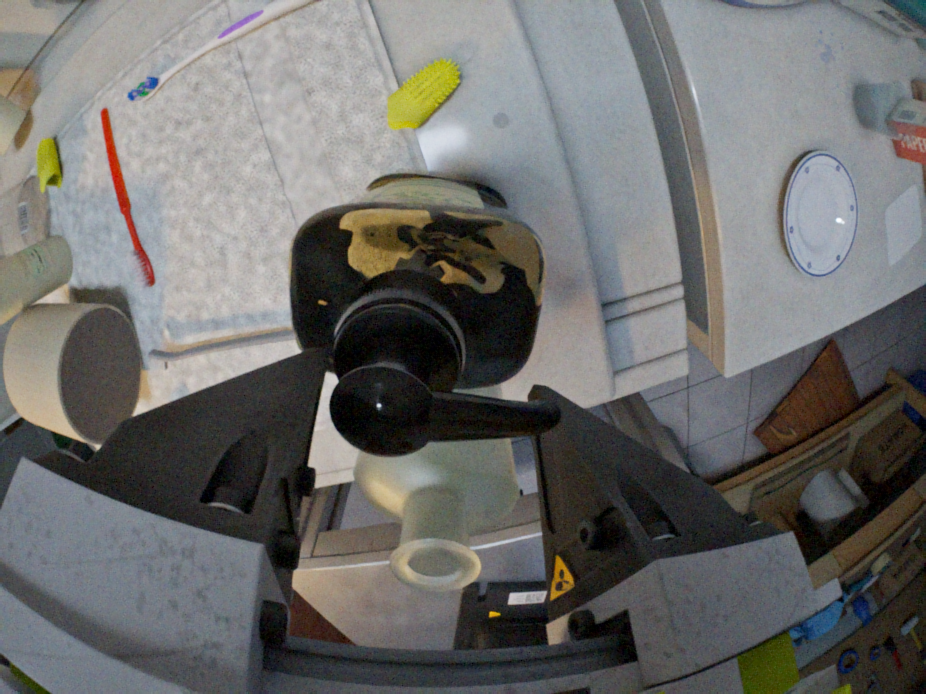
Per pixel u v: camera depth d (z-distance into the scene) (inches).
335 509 18.33
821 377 54.30
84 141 8.29
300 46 8.12
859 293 12.27
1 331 21.70
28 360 7.23
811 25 7.74
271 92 8.59
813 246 11.27
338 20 7.89
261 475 2.26
